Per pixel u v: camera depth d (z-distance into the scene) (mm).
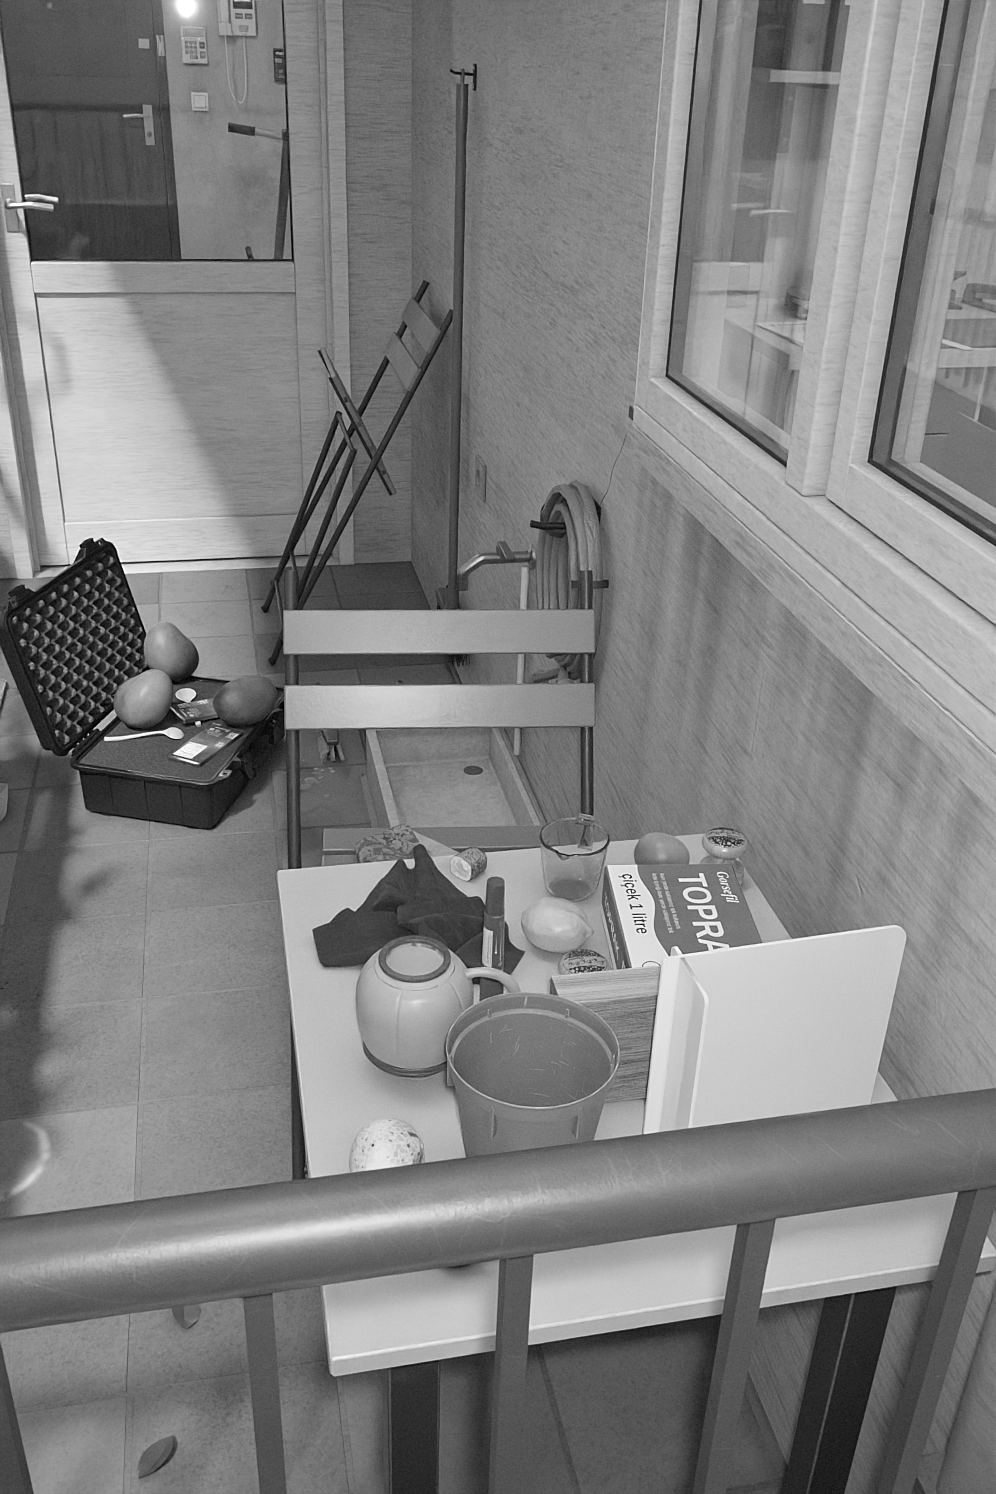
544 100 2236
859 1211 1026
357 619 1781
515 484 2657
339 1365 902
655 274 1751
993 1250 997
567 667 2163
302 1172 1814
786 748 1442
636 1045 1095
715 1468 671
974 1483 957
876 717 1235
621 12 1812
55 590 2814
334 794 2919
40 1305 504
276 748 3093
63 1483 1537
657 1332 1741
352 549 4123
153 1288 512
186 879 2615
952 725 1106
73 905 2527
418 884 1366
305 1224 525
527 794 2688
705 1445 672
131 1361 1679
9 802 2846
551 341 2302
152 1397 1636
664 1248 989
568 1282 960
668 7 1636
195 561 4130
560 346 2245
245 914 2520
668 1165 556
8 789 2895
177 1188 1928
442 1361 1693
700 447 1633
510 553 2474
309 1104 1108
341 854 1857
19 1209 1885
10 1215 1875
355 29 3465
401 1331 919
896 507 1212
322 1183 539
